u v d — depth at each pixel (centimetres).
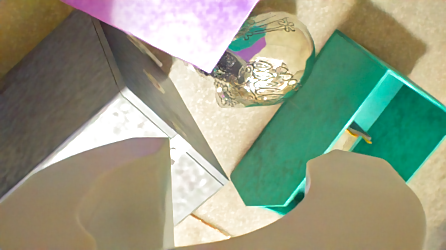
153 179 13.8
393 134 47.0
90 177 11.4
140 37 23.2
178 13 23.2
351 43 40.4
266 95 34.9
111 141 25.4
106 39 28.6
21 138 27.7
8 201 10.2
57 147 24.8
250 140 45.9
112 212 12.2
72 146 24.8
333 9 41.4
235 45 33.9
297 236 9.0
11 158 27.0
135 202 13.2
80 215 10.1
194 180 28.5
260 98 35.1
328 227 9.3
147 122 25.5
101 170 11.8
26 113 29.2
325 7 41.1
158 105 27.7
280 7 39.7
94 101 25.2
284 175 41.6
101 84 25.8
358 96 38.1
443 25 46.2
